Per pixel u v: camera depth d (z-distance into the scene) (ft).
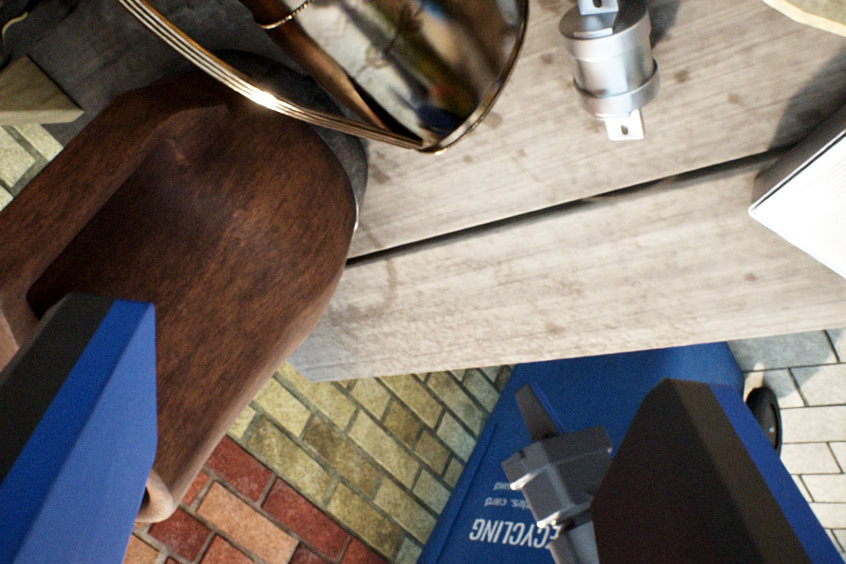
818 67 0.785
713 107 0.874
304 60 0.631
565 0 0.845
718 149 0.915
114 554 0.213
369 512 5.116
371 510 5.133
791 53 0.786
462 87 0.686
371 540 5.083
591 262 1.156
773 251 1.000
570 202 1.109
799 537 0.180
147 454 0.242
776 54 0.794
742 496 0.190
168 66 1.181
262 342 0.969
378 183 1.207
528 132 1.013
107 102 1.313
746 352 5.728
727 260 1.045
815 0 0.402
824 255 0.906
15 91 1.268
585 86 0.820
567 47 0.795
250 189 0.932
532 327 1.339
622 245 1.103
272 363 1.016
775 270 1.023
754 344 5.626
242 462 4.466
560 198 1.081
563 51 0.897
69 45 1.233
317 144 1.041
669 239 1.058
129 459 0.217
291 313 1.003
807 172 0.828
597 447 2.285
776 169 0.881
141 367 0.217
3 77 1.255
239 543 4.382
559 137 0.999
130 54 1.193
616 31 0.757
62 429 0.165
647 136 0.943
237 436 4.478
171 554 4.065
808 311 1.056
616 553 0.238
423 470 5.552
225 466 4.380
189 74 1.035
